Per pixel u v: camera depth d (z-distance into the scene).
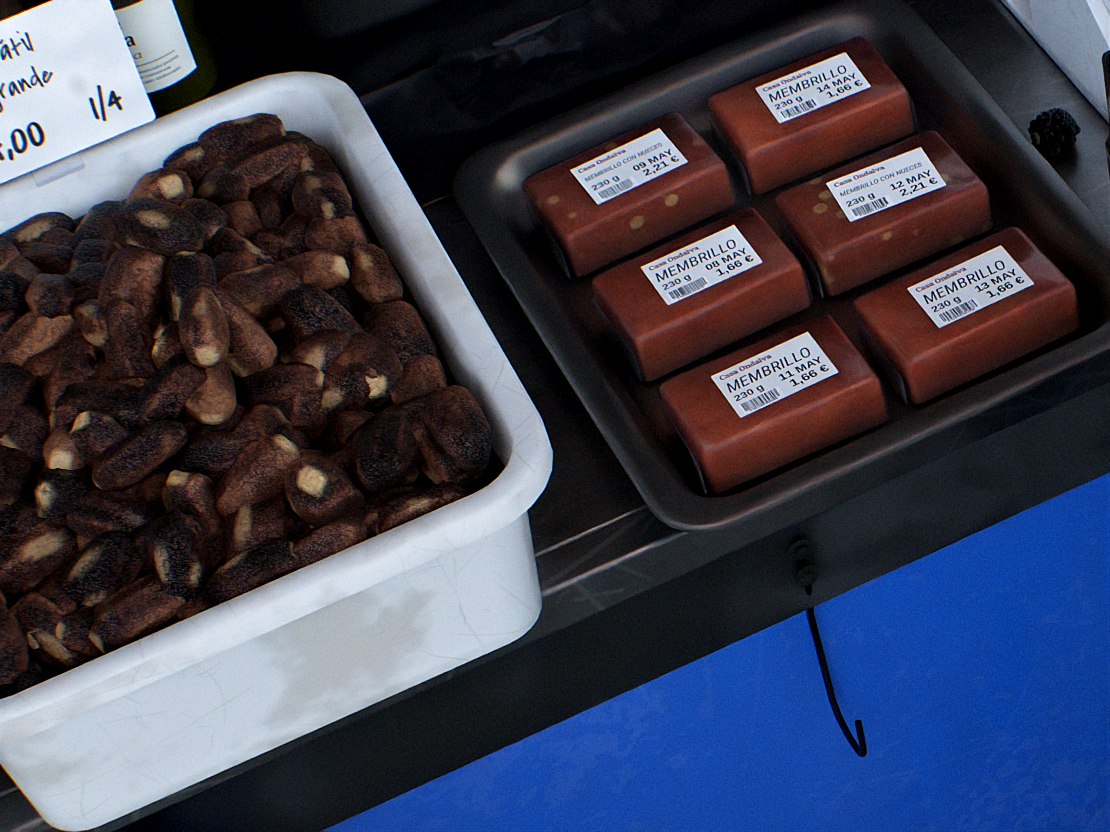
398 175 1.585
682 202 1.677
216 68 1.709
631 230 1.671
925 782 1.914
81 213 1.636
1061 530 1.828
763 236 1.633
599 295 1.626
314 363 1.481
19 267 1.578
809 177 1.708
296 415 1.478
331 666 1.466
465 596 1.475
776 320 1.631
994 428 1.604
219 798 1.642
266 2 1.744
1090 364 1.606
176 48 1.659
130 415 1.467
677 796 1.823
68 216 1.617
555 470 1.591
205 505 1.446
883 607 1.802
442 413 1.455
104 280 1.509
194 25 1.710
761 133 1.688
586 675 1.707
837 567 1.742
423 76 1.686
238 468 1.445
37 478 1.488
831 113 1.692
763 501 1.516
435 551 1.422
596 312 1.658
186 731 1.451
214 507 1.450
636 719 1.768
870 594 1.790
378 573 1.415
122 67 1.612
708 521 1.512
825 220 1.636
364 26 1.700
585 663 1.701
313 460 1.424
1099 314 1.594
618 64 1.736
